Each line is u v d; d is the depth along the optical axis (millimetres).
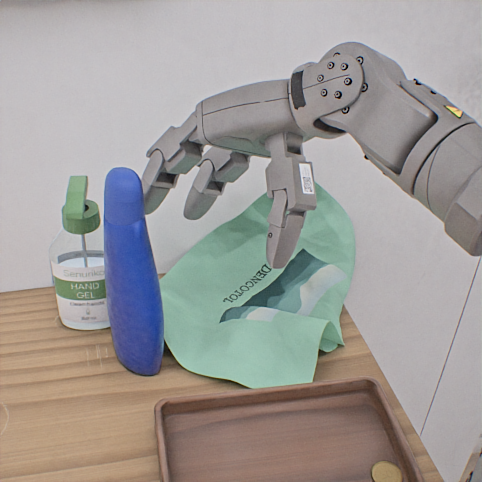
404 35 606
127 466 499
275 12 563
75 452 507
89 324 610
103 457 505
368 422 536
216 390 566
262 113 462
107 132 591
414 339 868
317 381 579
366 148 410
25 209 615
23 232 629
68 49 539
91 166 607
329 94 428
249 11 557
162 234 670
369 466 501
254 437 520
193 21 551
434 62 630
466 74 647
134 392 560
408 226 747
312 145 652
